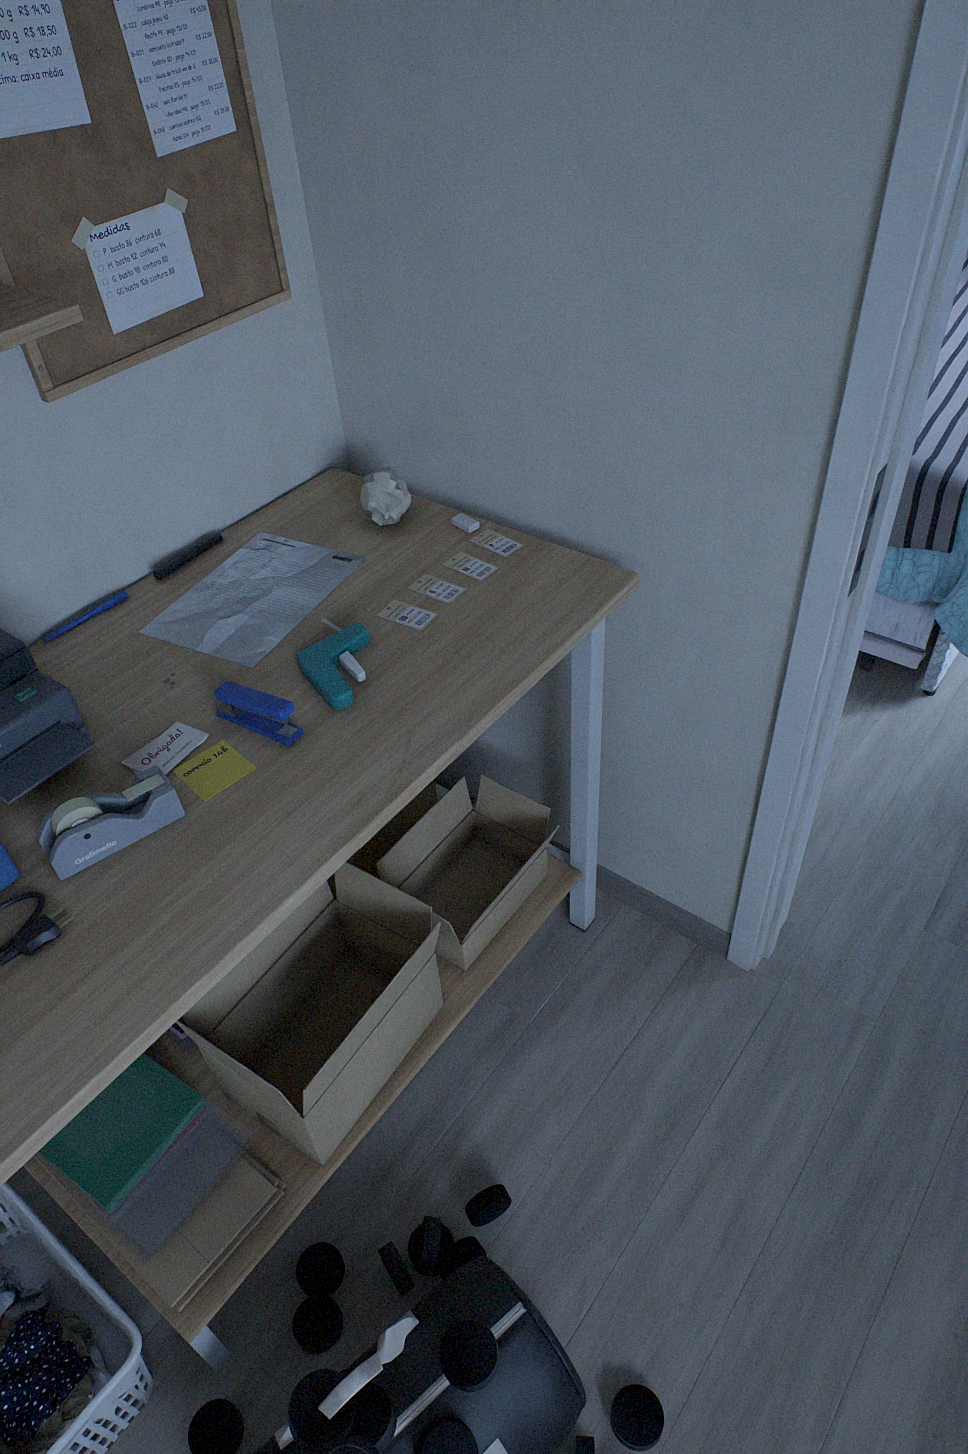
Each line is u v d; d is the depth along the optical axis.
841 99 0.958
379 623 1.365
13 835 1.101
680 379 1.250
